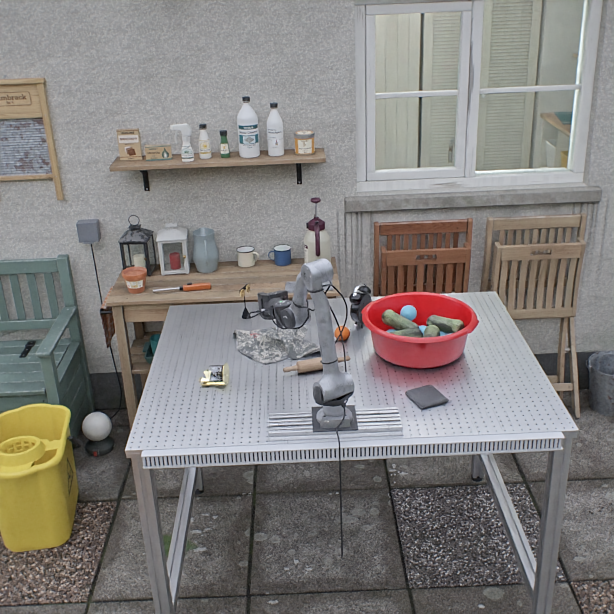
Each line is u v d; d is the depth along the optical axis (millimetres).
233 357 2838
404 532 3308
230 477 3691
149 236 3753
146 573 3151
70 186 3765
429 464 3723
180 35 3491
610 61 3574
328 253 3739
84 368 4084
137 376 4197
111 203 3804
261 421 2453
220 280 3708
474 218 3871
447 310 2906
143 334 4025
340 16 3471
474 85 3665
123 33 3483
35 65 3532
